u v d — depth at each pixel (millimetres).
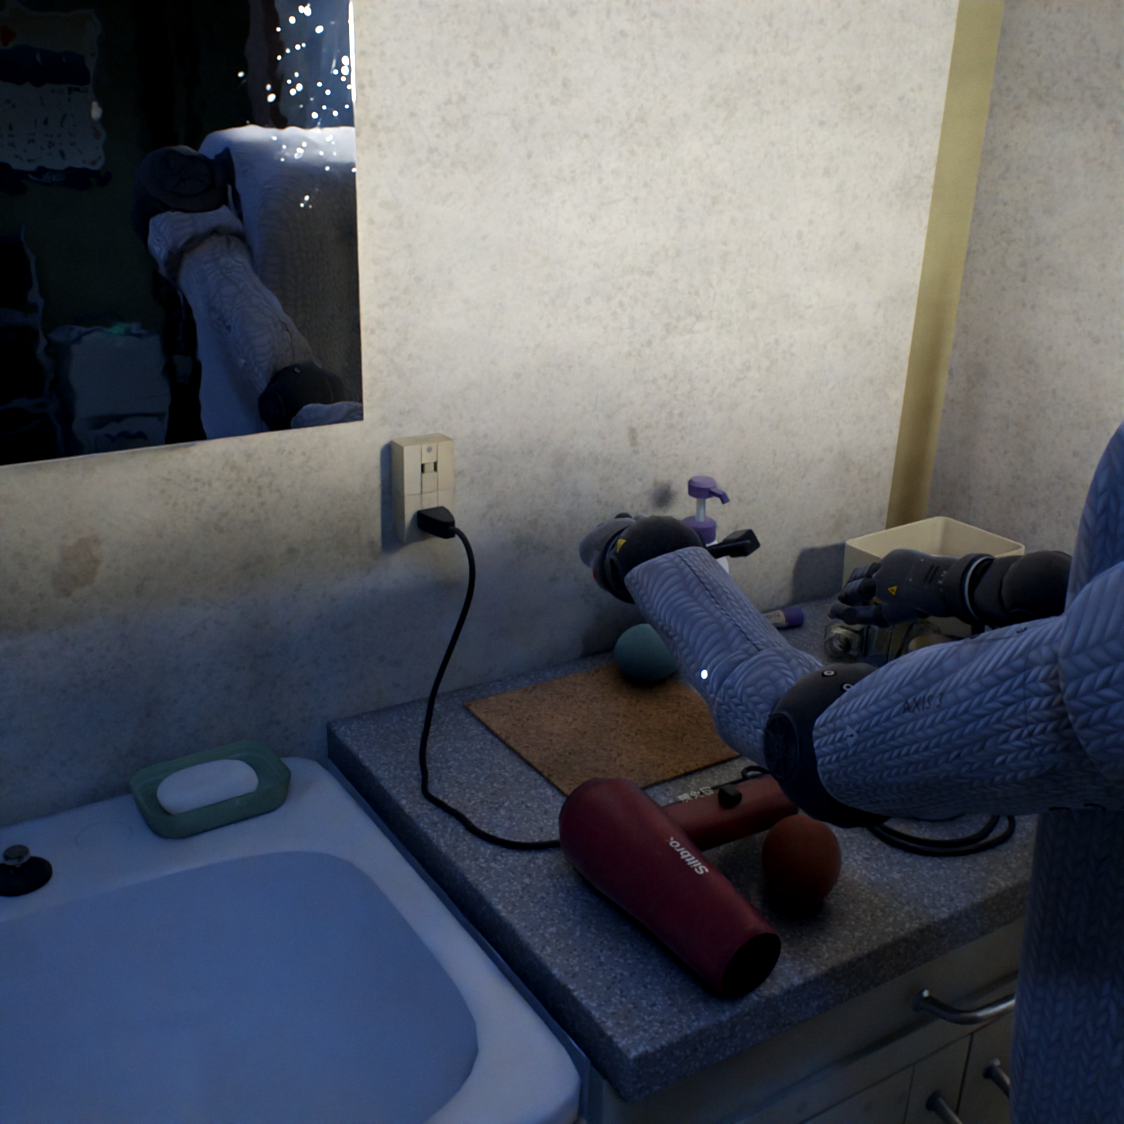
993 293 1409
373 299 1063
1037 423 1391
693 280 1237
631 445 1266
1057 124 1303
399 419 1115
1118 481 534
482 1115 771
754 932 824
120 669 1056
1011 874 986
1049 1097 619
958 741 545
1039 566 1056
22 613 995
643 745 1148
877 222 1341
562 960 876
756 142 1220
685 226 1209
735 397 1319
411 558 1172
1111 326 1293
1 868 975
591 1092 850
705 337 1270
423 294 1086
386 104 1011
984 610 1098
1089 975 583
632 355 1228
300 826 1053
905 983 1009
